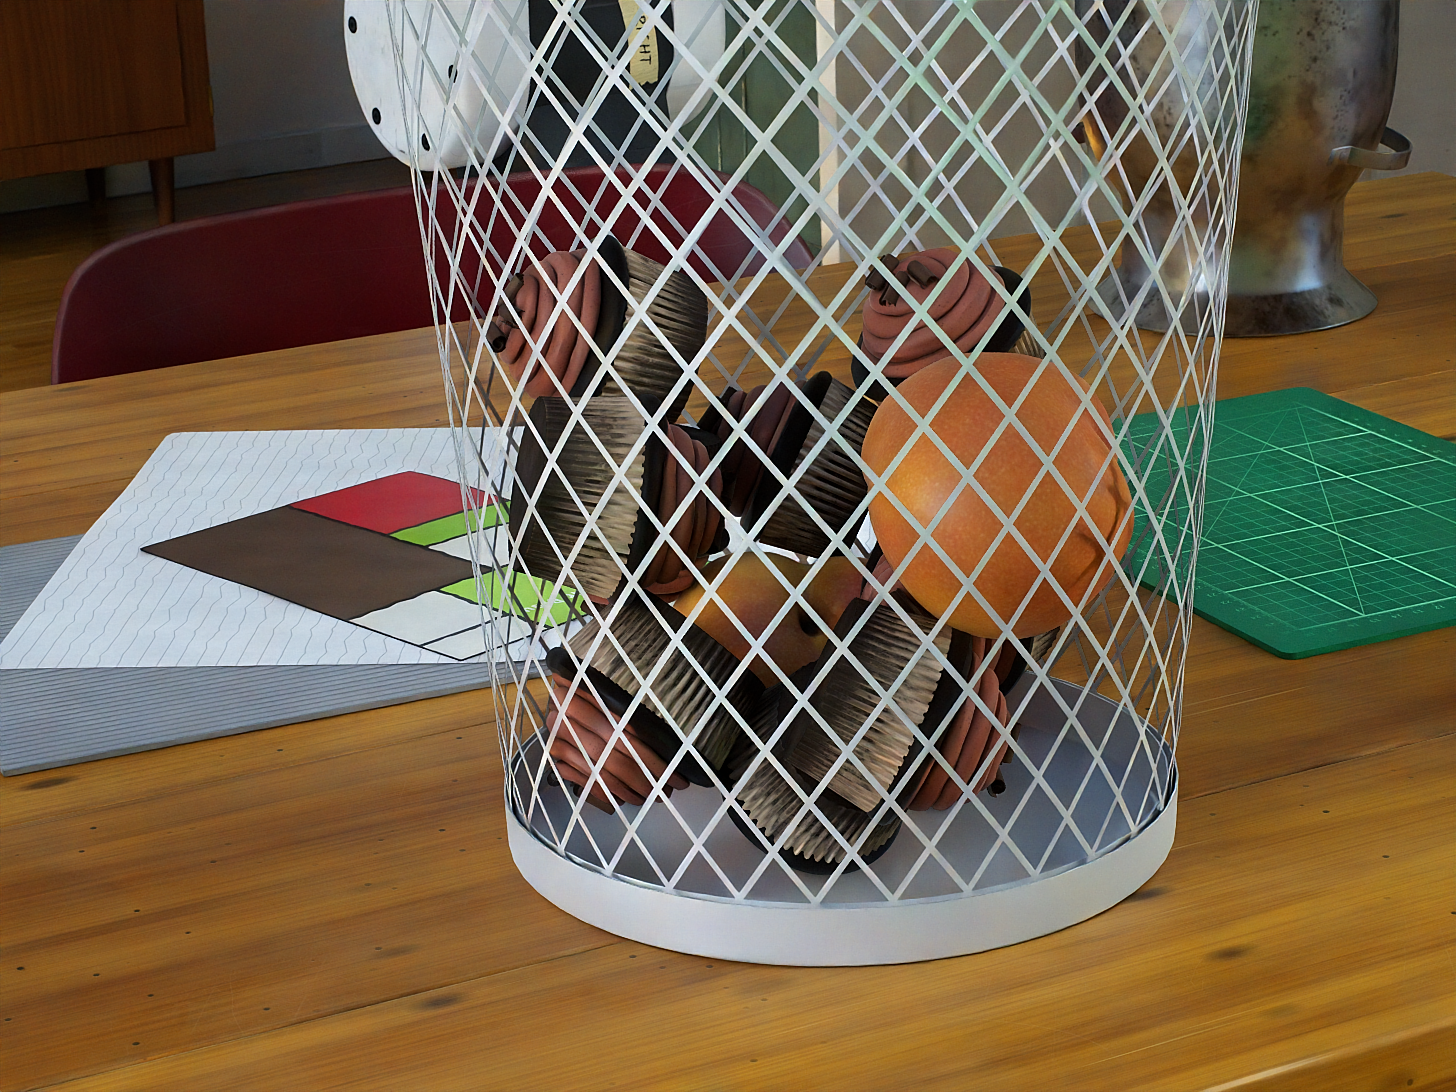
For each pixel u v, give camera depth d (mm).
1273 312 1647
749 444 902
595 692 959
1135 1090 885
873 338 1073
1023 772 1102
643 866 1038
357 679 1203
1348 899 998
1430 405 1514
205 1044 931
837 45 854
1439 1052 920
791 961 964
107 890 1035
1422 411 1504
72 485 1463
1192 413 1504
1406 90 4392
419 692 1188
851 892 1014
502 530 1365
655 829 1066
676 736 979
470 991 957
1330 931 977
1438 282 1738
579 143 2014
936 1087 891
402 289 1876
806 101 1119
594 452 958
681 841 1056
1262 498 1377
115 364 1768
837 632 982
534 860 1017
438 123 1991
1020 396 905
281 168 5921
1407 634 1219
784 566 1076
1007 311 893
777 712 997
